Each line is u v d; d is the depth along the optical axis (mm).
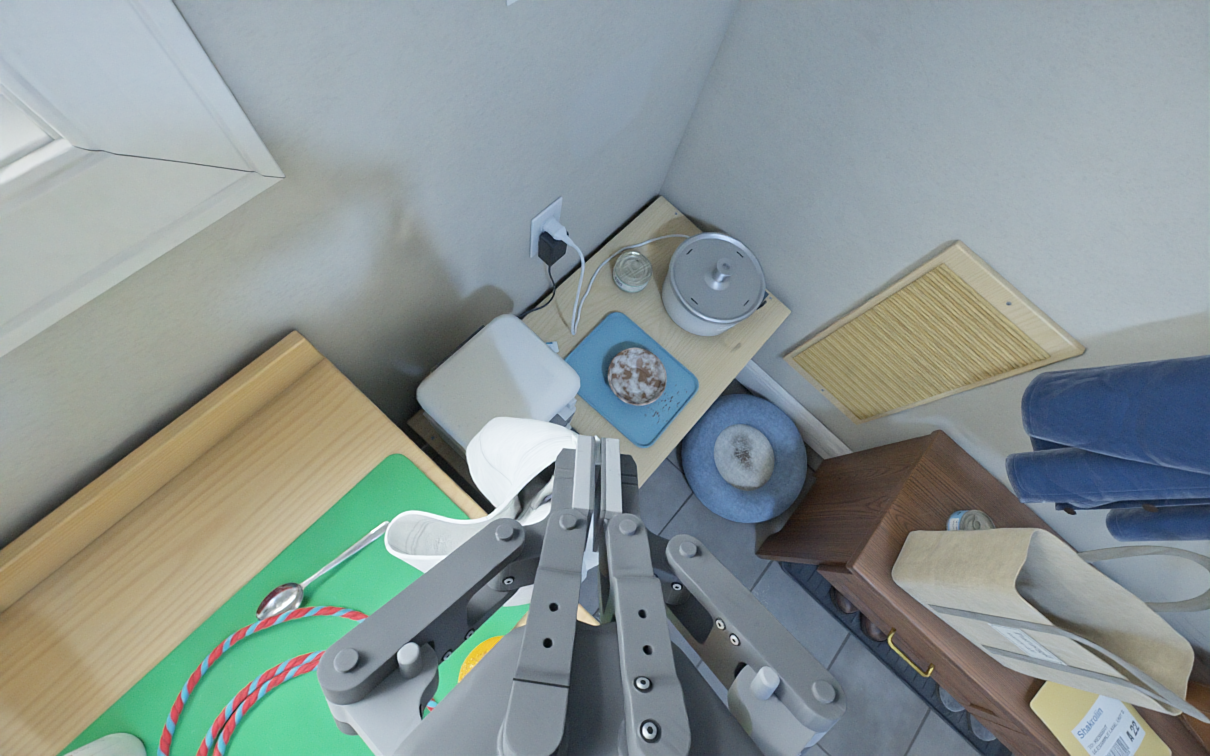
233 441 531
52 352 354
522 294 1035
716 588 142
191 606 486
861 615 1480
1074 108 633
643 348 1121
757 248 1180
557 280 1152
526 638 118
